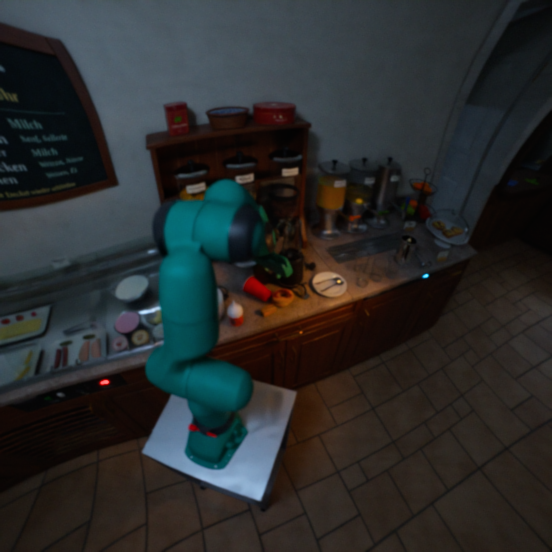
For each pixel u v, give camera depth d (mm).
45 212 1067
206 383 558
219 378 563
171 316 471
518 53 1898
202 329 494
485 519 1304
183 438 807
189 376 566
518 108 1930
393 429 1669
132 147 1066
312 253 1510
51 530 1261
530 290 2635
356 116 1369
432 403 1784
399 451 1558
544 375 1907
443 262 1496
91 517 1279
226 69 996
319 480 1454
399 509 1316
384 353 2109
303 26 981
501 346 2108
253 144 1275
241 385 565
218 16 870
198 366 580
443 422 1672
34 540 1248
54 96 840
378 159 1501
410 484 1404
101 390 1069
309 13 961
